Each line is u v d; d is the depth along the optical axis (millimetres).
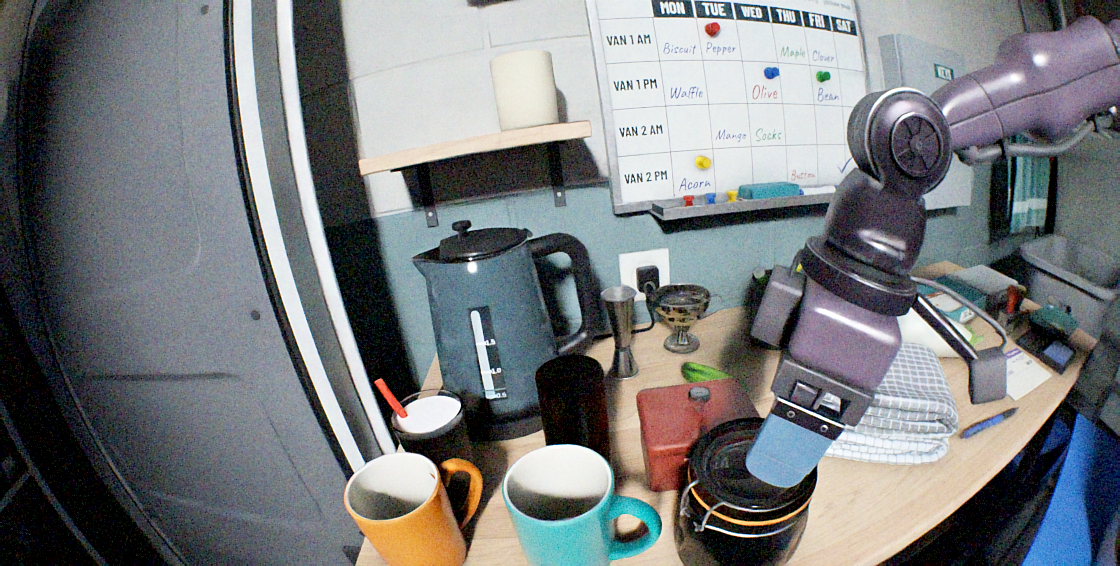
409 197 616
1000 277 472
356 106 569
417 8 523
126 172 345
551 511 317
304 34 521
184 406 459
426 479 310
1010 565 355
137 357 420
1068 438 345
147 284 389
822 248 176
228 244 379
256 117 350
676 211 555
